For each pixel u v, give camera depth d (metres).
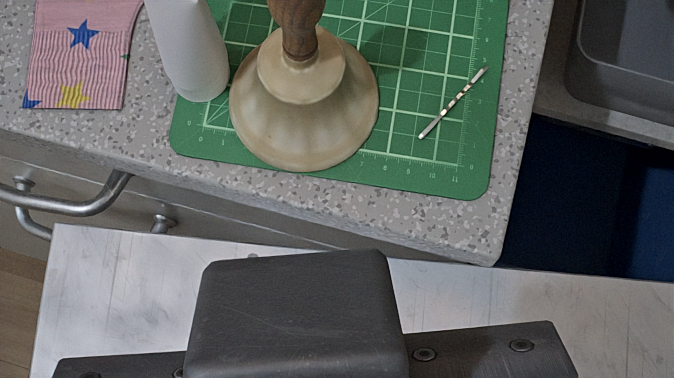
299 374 0.125
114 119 0.506
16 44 0.519
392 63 0.513
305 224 0.627
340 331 0.131
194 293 0.556
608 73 0.738
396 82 0.510
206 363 0.126
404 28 0.519
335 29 0.519
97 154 0.503
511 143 0.504
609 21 0.850
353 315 0.135
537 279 0.559
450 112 0.505
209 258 0.562
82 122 0.506
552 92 0.834
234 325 0.134
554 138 1.451
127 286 0.556
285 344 0.128
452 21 0.520
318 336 0.130
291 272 0.149
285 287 0.145
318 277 0.147
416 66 0.513
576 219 1.415
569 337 0.549
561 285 0.558
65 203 0.591
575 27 0.780
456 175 0.495
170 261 0.561
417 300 0.555
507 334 0.168
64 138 0.503
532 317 0.553
